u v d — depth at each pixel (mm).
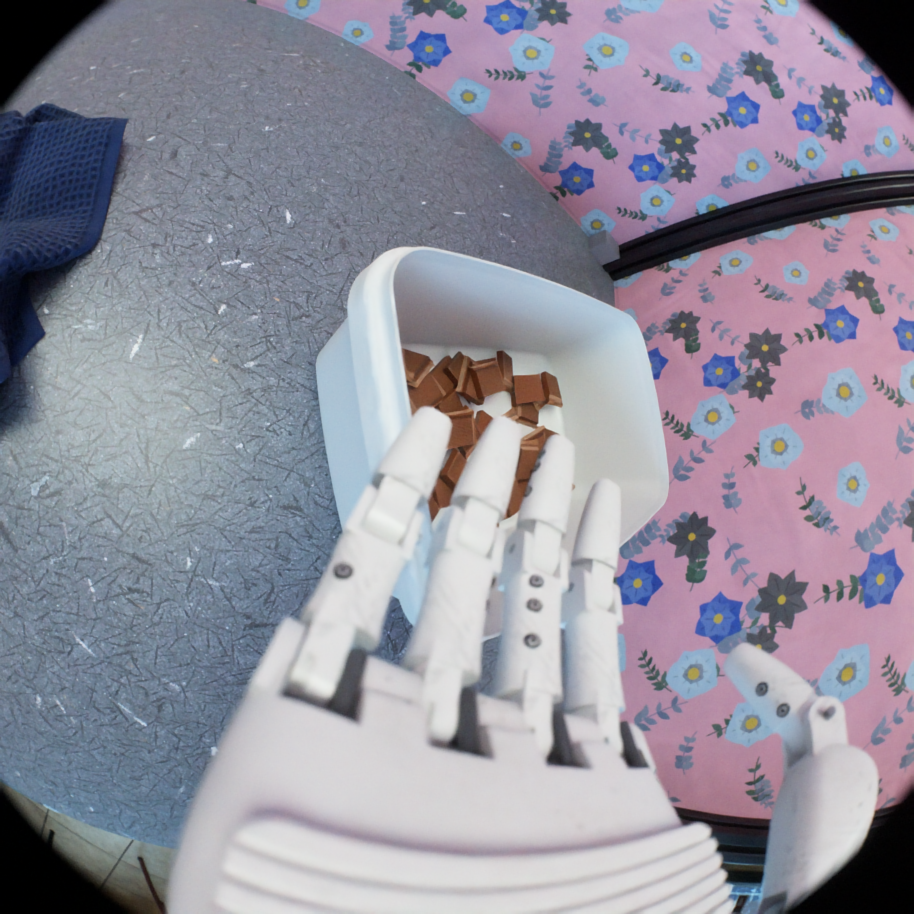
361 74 247
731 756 187
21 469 87
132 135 111
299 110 203
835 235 232
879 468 177
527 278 188
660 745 249
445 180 306
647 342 457
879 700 89
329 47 219
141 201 130
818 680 160
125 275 131
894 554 140
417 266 151
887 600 131
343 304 226
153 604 132
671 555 340
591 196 434
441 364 265
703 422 361
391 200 260
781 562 243
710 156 293
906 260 134
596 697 63
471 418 257
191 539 153
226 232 173
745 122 216
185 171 148
